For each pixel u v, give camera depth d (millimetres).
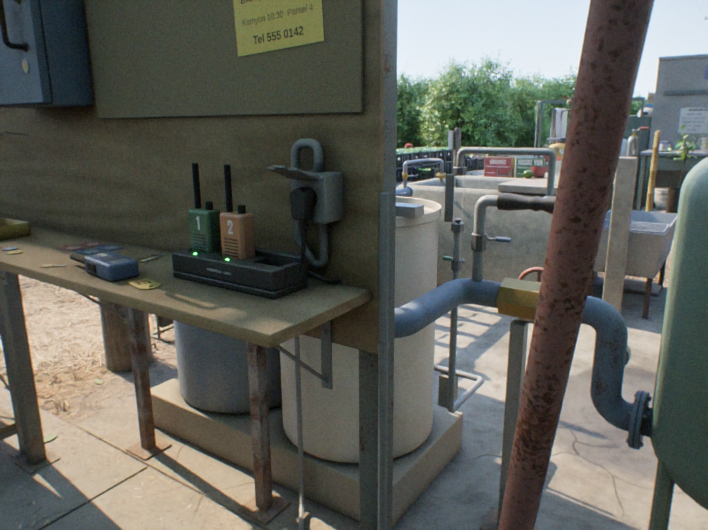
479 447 2108
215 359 2015
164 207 1257
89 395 2540
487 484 1892
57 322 3459
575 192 340
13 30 1248
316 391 1726
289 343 1771
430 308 1424
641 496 1823
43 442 2033
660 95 6669
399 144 26284
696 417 1161
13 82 1293
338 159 957
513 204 1492
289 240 1059
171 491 1871
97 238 1435
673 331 1233
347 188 958
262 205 1081
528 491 481
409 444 1795
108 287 998
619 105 310
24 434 2005
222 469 1988
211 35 1058
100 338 3208
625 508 1767
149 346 2854
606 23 291
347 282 999
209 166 1145
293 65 962
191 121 1149
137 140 1264
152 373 2761
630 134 6955
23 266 1153
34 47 1213
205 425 2072
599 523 1702
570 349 401
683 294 1190
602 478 1917
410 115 25662
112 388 2607
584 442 2134
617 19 288
